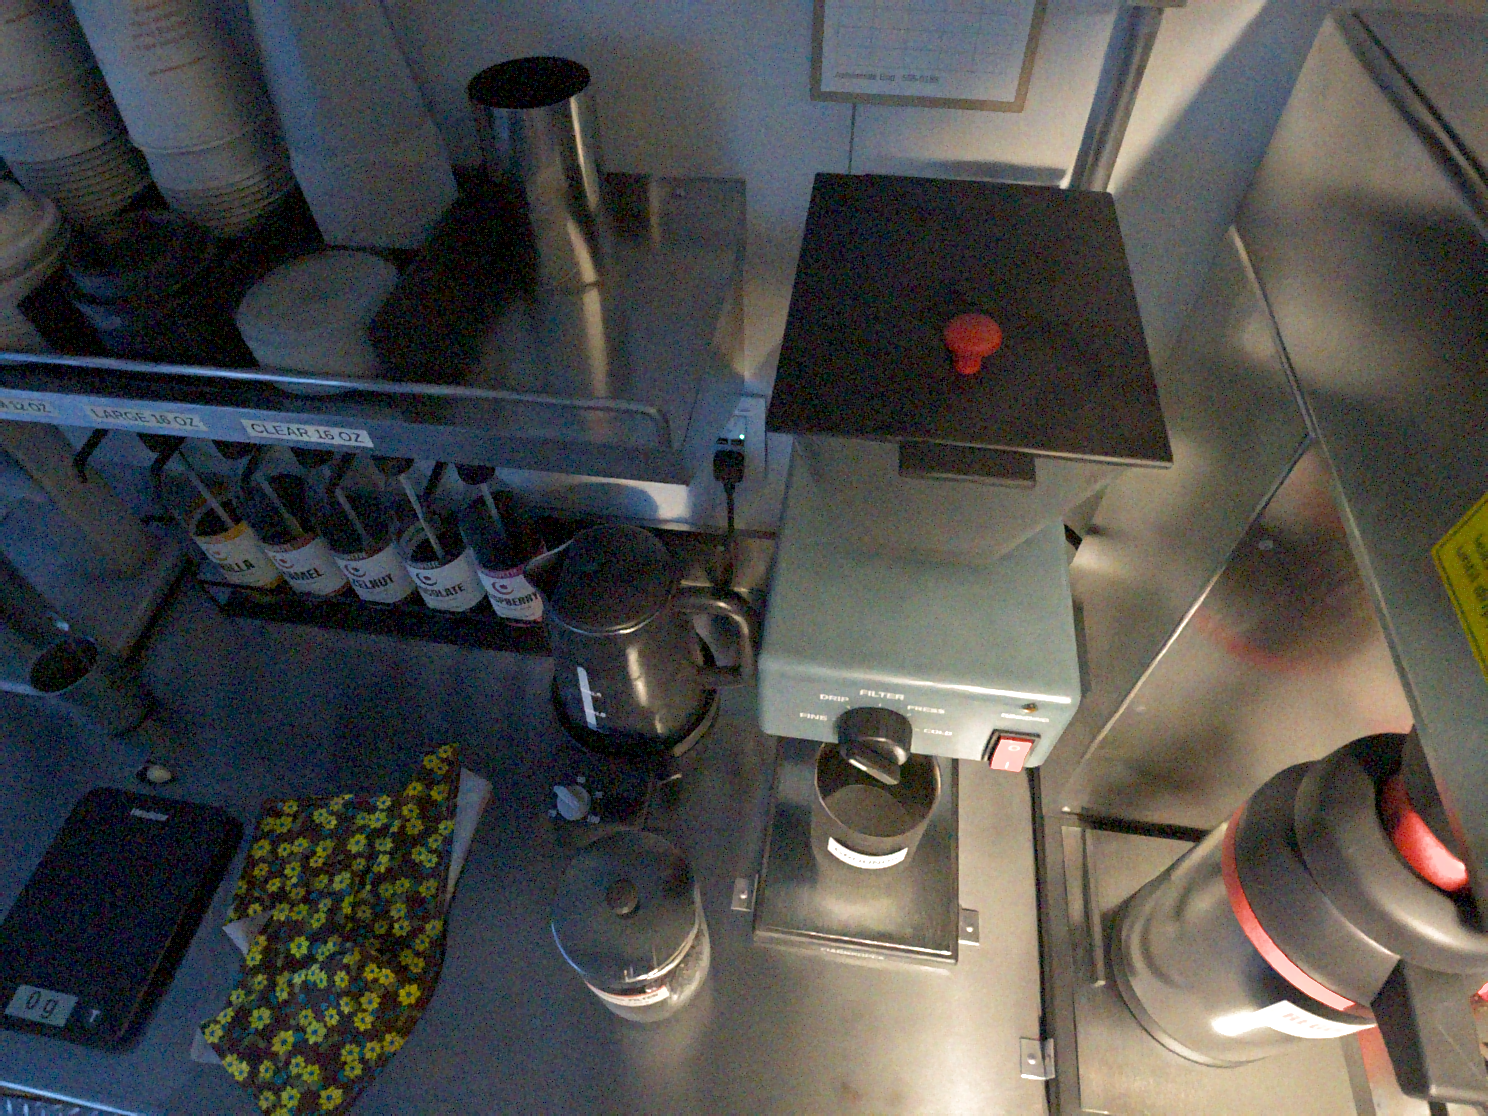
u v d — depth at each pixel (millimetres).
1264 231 470
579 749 864
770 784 853
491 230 606
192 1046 705
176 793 855
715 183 615
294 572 918
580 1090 690
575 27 546
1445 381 311
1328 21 419
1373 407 354
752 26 530
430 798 843
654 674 777
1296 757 646
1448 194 318
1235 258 505
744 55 545
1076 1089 664
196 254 511
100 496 926
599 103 584
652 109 582
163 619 989
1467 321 302
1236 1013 572
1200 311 551
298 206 572
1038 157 568
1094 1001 701
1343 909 452
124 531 964
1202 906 570
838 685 480
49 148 537
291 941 756
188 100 505
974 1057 700
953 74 529
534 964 751
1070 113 543
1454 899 426
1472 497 291
